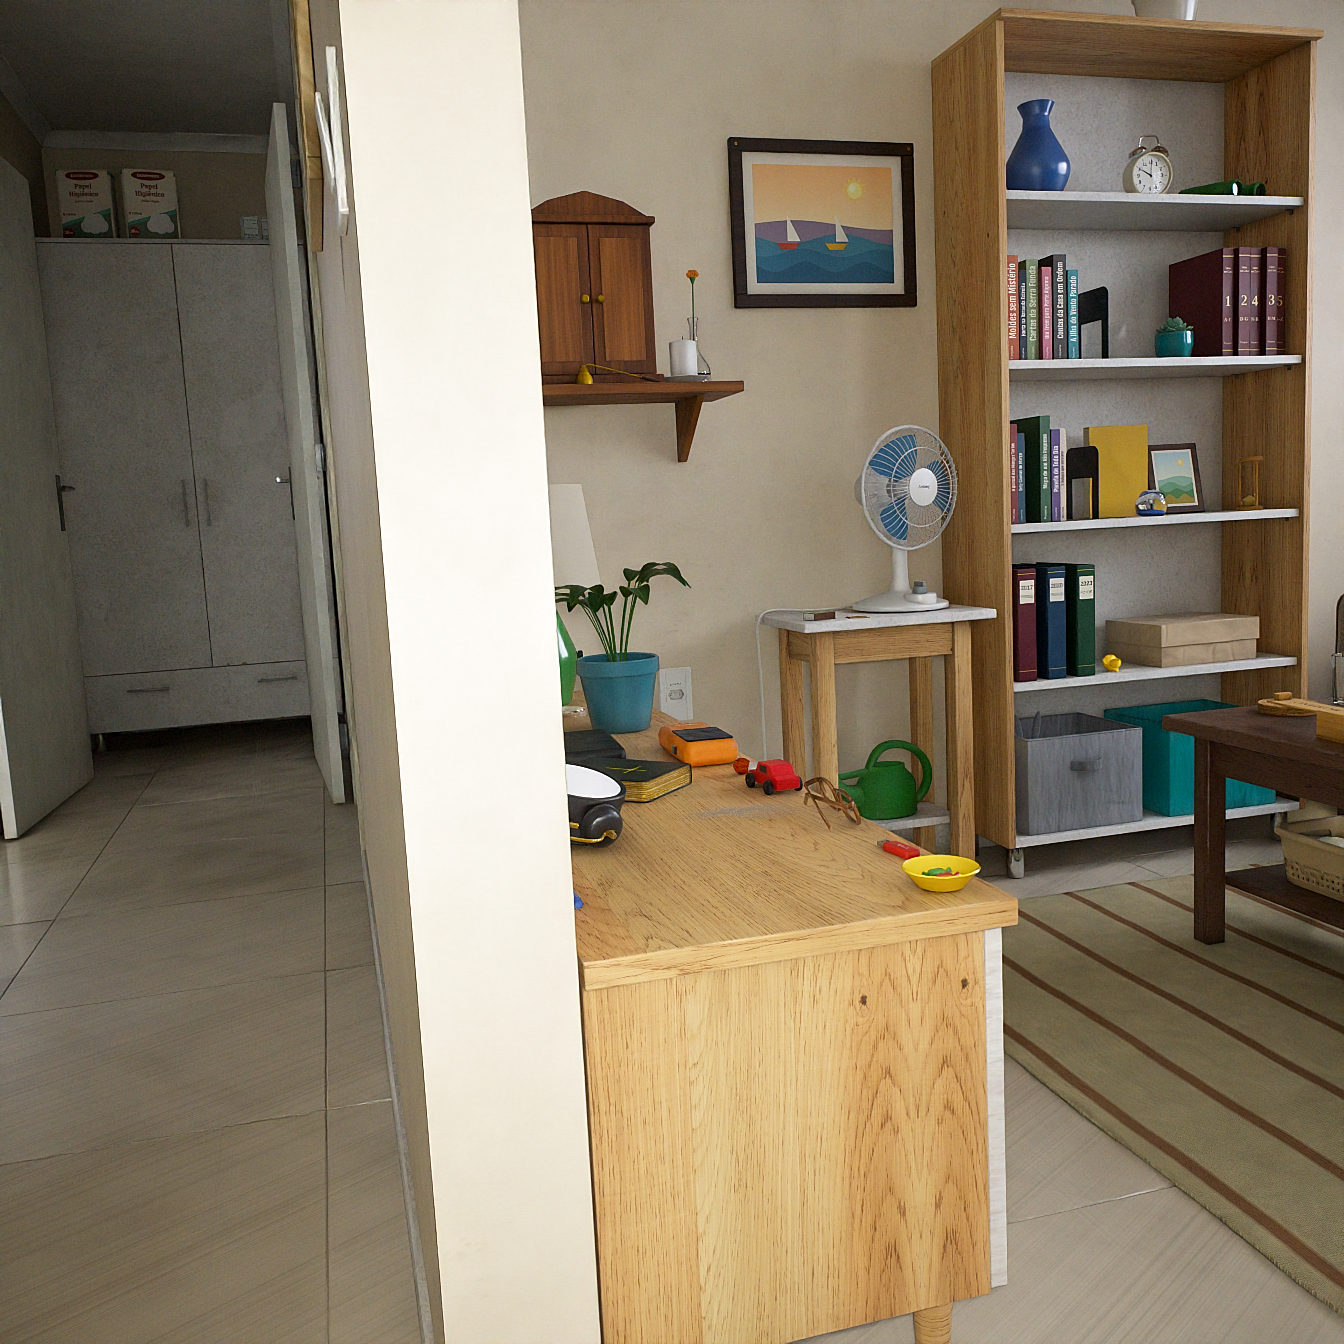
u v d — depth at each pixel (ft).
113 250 15.823
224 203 17.614
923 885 3.649
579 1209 3.113
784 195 8.847
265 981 7.723
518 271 2.822
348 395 4.266
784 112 8.814
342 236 3.560
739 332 8.899
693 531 8.966
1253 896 8.326
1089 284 9.548
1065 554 9.748
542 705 2.947
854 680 9.444
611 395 8.048
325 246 5.837
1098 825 9.124
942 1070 3.591
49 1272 4.744
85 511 16.063
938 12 9.048
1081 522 8.795
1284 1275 4.351
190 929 8.826
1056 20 8.226
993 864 9.404
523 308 2.834
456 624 2.870
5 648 11.831
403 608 2.833
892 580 8.852
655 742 6.289
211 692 16.729
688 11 8.551
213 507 16.483
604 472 8.740
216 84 15.434
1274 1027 6.305
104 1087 6.333
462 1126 3.005
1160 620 9.506
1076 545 9.766
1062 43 8.650
